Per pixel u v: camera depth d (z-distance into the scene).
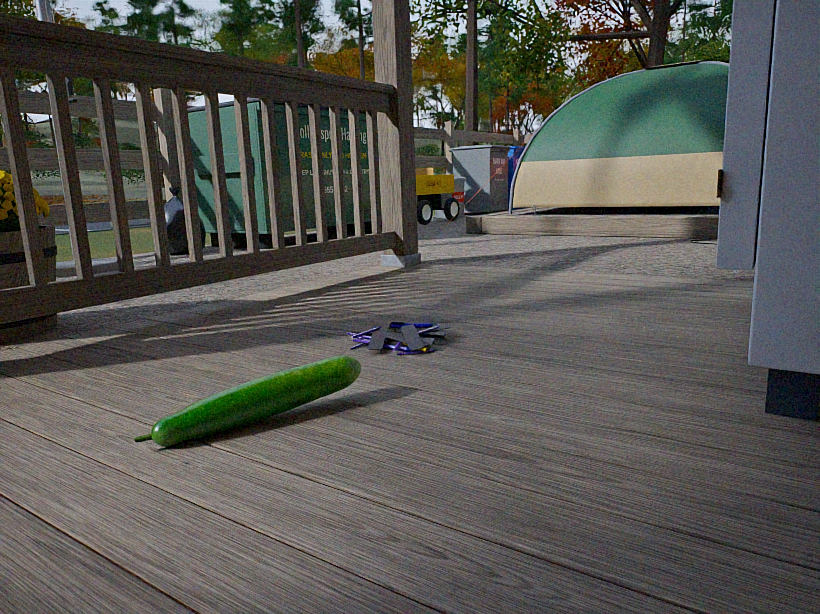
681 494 0.836
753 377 1.289
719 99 4.203
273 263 2.456
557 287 2.416
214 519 0.818
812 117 0.937
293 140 2.497
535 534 0.756
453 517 0.801
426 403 1.214
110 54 1.835
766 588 0.643
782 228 0.987
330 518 0.811
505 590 0.656
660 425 1.065
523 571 0.687
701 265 2.829
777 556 0.695
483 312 2.016
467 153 7.283
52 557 0.747
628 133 4.473
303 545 0.753
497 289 2.422
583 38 18.243
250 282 2.848
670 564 0.688
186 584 0.686
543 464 0.938
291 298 2.399
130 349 1.719
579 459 0.950
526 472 0.915
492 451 0.990
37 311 1.724
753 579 0.658
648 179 4.352
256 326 1.942
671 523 0.768
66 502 0.879
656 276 2.580
